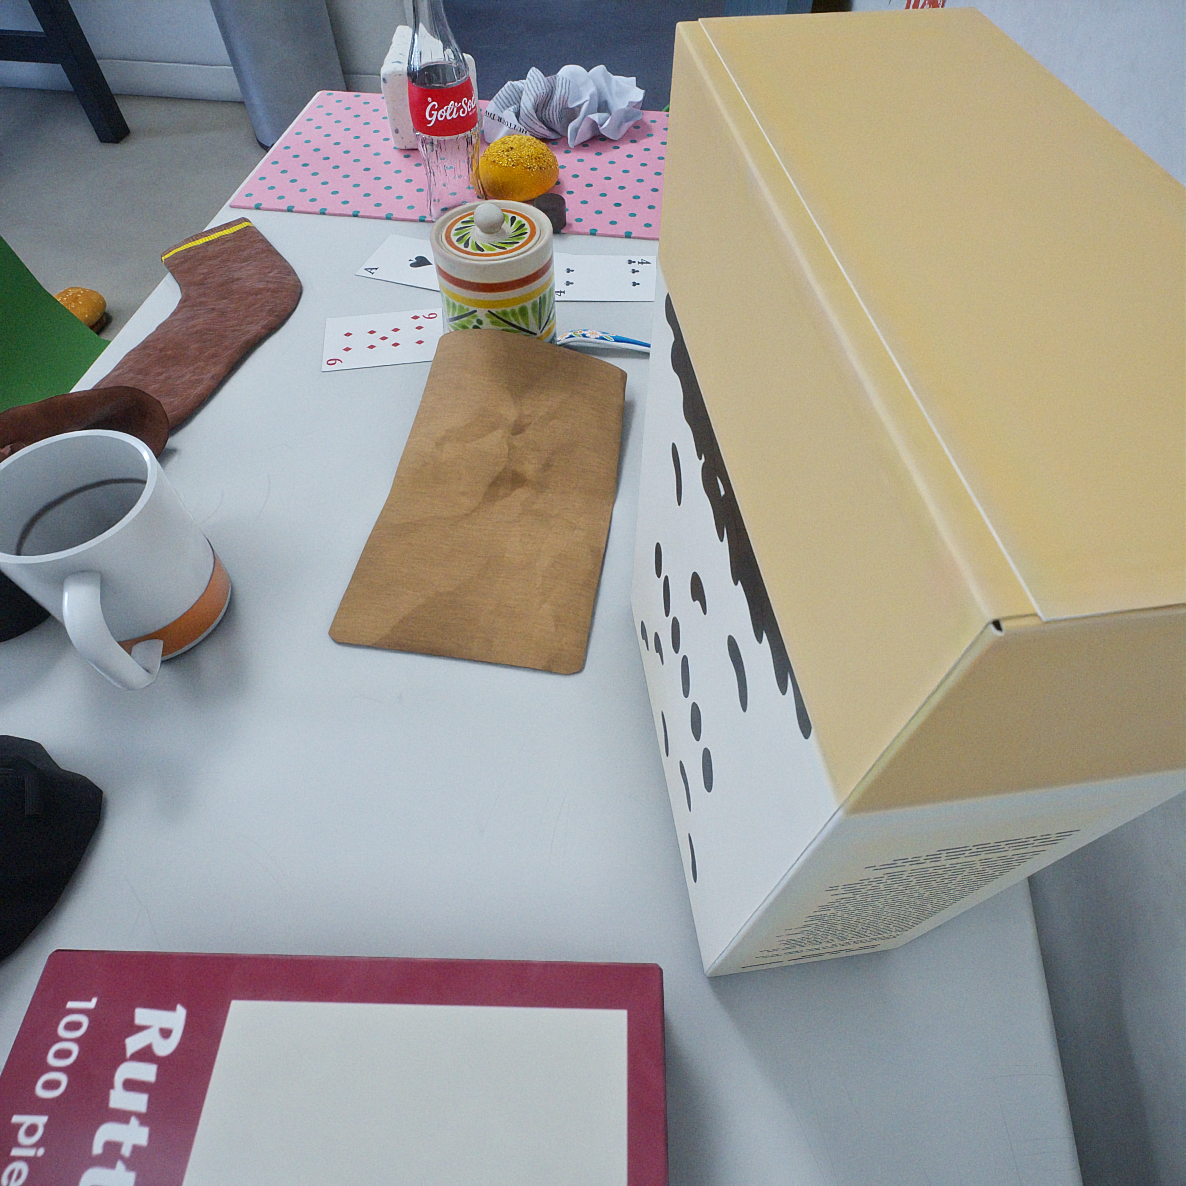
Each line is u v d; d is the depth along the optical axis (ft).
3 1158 0.764
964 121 0.533
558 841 1.126
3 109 7.991
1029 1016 0.993
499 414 1.542
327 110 2.525
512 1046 0.820
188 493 1.534
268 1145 0.770
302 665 1.301
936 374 0.372
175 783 1.179
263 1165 0.760
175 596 1.219
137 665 1.121
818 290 0.417
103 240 6.514
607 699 1.262
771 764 0.598
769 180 0.486
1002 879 0.715
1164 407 0.359
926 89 0.564
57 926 1.059
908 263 0.429
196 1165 0.761
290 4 6.469
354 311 1.890
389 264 2.005
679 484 0.828
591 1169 0.758
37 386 2.890
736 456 0.602
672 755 1.077
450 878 1.095
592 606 1.355
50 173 7.194
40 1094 0.795
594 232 2.084
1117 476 0.333
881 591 0.378
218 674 1.291
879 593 0.381
